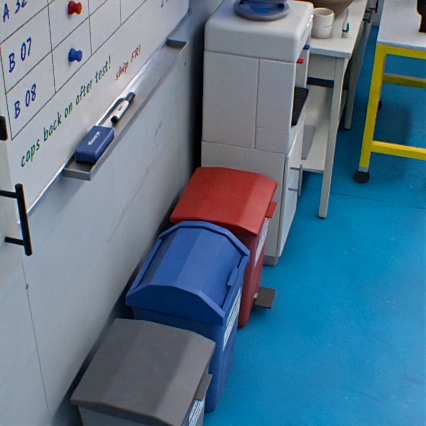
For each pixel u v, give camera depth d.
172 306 2.160
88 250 2.018
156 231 2.609
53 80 1.597
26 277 1.674
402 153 3.337
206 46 2.552
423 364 2.610
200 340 2.047
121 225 2.243
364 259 3.055
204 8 2.685
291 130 2.667
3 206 1.198
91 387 1.906
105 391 1.887
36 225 1.679
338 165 3.595
